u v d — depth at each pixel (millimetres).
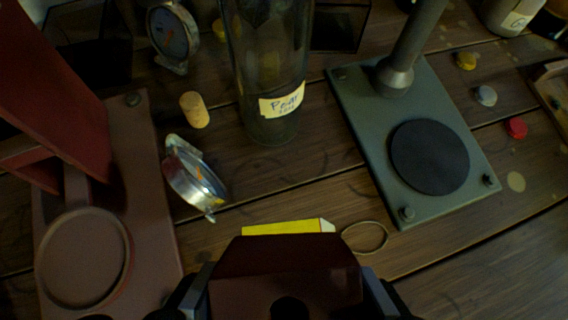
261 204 310
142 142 316
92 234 246
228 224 301
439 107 353
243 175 321
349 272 95
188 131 337
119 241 245
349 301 95
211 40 388
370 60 375
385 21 416
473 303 281
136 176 302
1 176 306
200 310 87
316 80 373
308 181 323
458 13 434
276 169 325
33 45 201
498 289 287
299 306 107
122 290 236
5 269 269
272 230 300
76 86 263
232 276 96
